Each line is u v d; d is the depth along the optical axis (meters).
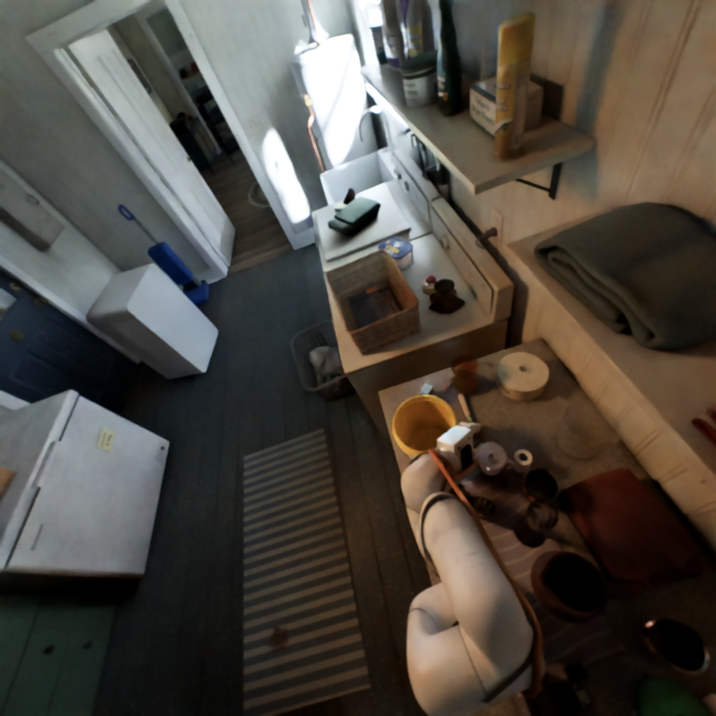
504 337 1.326
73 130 2.580
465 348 1.333
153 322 2.450
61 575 1.588
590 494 0.810
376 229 1.794
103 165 2.789
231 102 2.634
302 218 3.462
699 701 0.571
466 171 0.713
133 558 1.936
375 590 1.622
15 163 2.667
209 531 2.051
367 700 1.402
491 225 1.252
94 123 2.572
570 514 0.806
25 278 2.474
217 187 5.640
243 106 2.667
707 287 0.440
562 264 0.578
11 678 1.401
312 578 1.726
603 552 0.733
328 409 2.325
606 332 0.510
